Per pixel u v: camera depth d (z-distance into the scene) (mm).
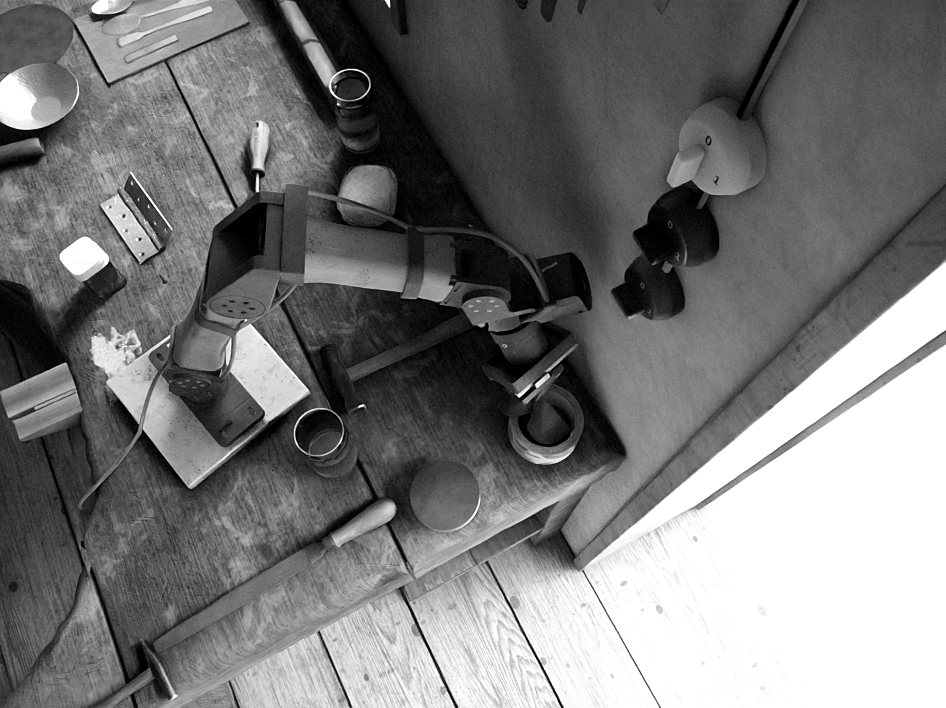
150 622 1004
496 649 1739
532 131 891
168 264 1209
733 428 731
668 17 559
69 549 1813
